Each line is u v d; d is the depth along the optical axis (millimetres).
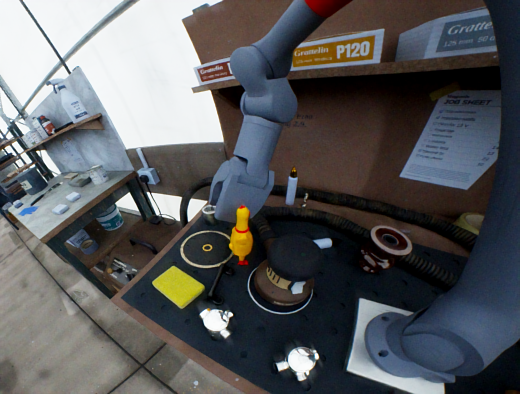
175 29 448
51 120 1068
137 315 360
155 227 969
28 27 745
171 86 734
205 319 249
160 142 1121
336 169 292
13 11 635
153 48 587
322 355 151
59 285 1801
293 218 339
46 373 1089
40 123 1013
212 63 245
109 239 1184
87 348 1162
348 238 239
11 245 3033
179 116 868
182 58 564
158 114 942
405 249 109
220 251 385
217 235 424
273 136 204
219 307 297
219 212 309
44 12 590
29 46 925
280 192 409
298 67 149
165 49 564
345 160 258
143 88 841
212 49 281
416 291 102
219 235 419
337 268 221
